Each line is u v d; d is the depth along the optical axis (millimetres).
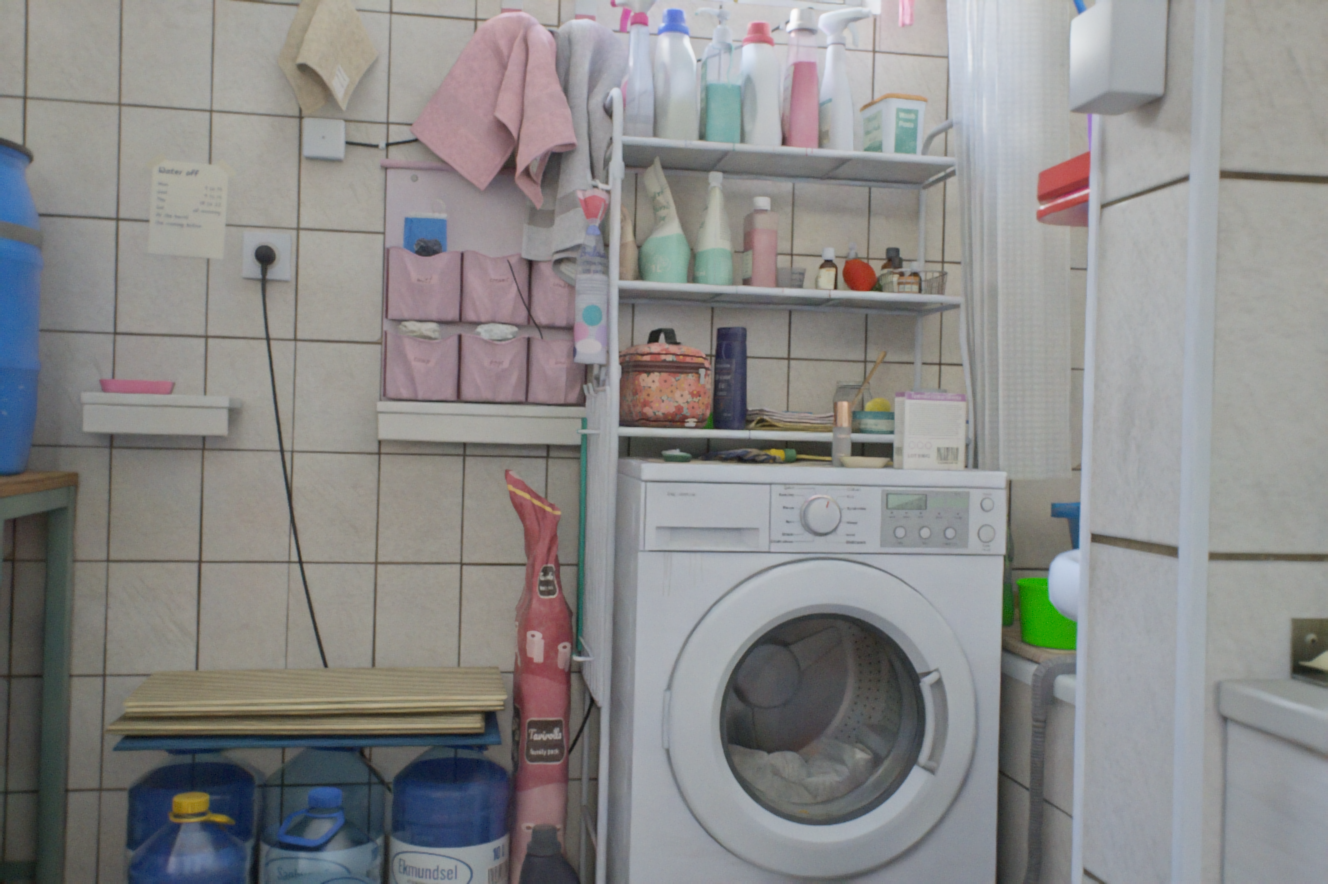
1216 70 693
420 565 2425
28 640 2311
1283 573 704
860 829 2021
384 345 2398
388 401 2414
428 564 2428
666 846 2002
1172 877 701
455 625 2436
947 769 2038
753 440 2531
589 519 2278
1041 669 2011
